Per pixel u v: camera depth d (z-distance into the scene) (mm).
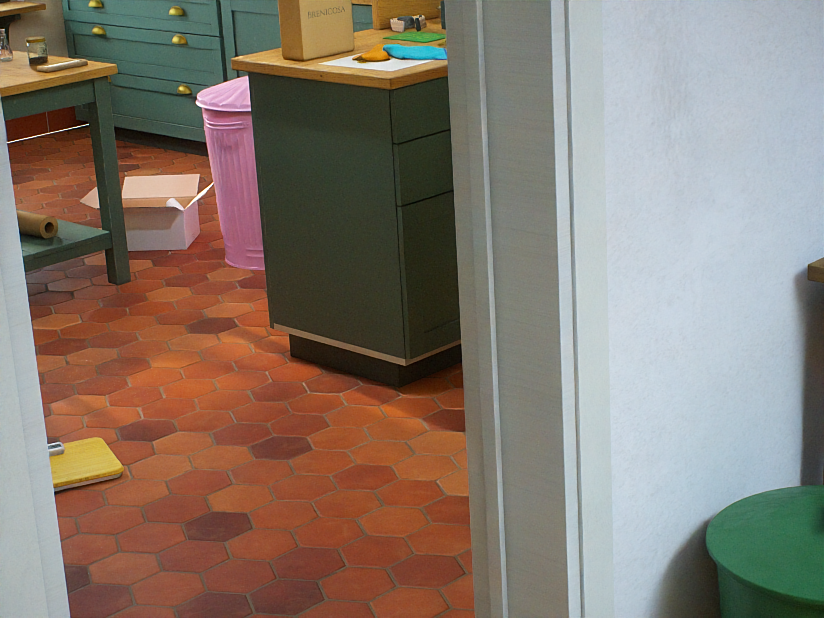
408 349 4718
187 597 3679
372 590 3660
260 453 4428
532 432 2575
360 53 4845
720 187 2716
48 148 8277
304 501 4127
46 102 5626
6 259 1765
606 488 2626
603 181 2478
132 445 4532
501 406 2608
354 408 4700
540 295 2488
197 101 5988
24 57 6021
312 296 4948
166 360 5175
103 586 3752
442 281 4775
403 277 4654
